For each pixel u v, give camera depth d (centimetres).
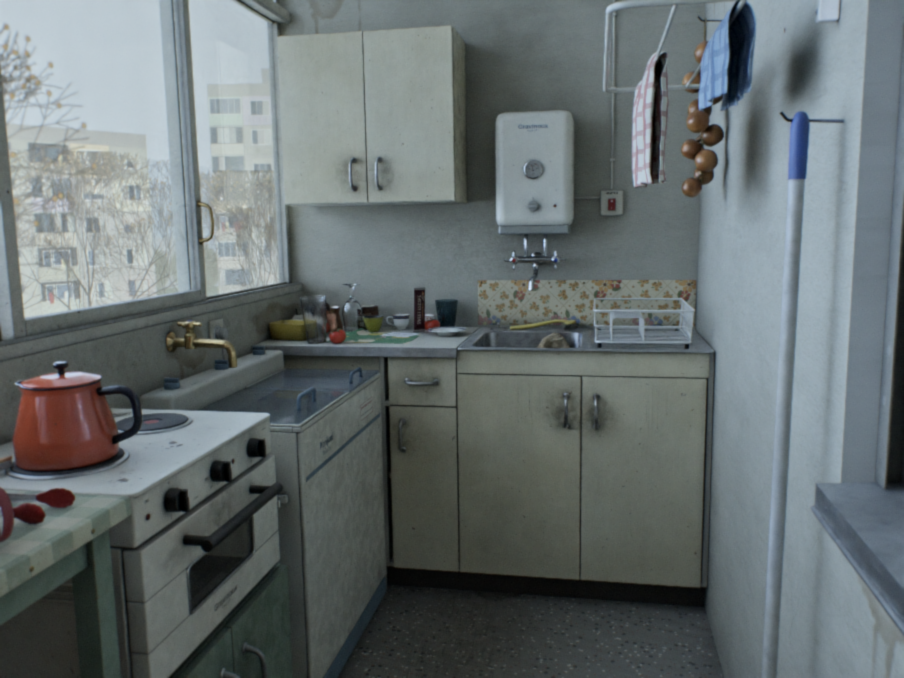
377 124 269.4
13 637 127.6
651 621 247.2
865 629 104.5
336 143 273.0
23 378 158.9
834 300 119.6
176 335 215.4
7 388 154.6
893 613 84.7
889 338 109.3
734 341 206.0
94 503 113.7
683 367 240.0
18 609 99.8
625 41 276.4
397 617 252.3
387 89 267.1
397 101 267.0
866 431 114.0
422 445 259.1
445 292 301.2
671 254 283.9
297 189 278.0
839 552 115.9
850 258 112.3
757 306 176.9
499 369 250.7
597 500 250.9
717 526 231.3
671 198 281.1
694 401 240.8
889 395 109.1
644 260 285.9
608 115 281.0
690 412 241.5
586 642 235.5
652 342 244.8
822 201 126.6
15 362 156.7
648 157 170.3
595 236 287.9
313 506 194.6
